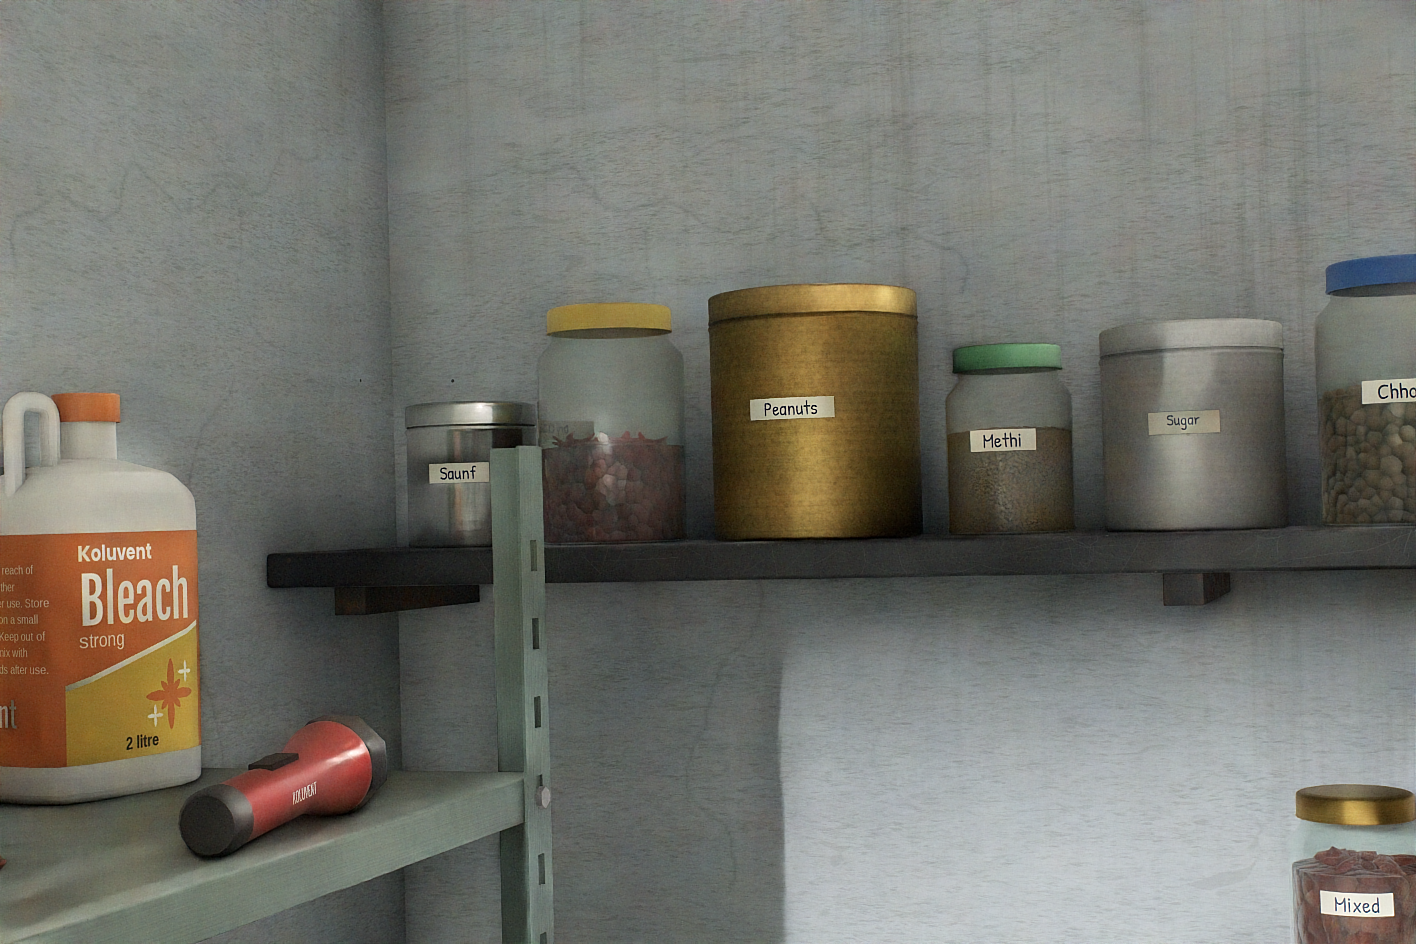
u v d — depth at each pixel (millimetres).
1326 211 1732
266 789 1055
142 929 909
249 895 991
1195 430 1578
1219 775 1755
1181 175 1771
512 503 1336
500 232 1980
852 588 1862
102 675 1252
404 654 2008
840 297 1658
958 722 1829
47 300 1511
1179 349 1584
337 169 1926
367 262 1975
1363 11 1725
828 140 1874
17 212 1482
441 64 2002
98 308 1569
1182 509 1581
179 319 1671
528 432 1825
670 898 1915
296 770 1093
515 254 1974
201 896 953
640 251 1933
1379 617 1715
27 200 1493
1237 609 1752
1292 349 1740
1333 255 1730
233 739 1726
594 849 1941
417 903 2000
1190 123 1769
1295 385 1738
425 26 2008
